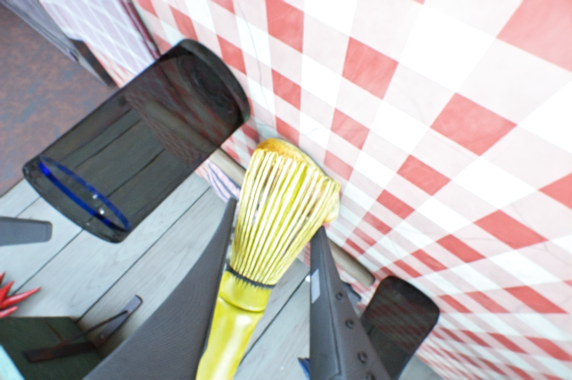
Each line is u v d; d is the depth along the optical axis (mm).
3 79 1009
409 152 163
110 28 342
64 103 958
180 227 785
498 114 113
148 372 80
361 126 175
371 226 276
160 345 86
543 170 118
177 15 225
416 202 195
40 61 1035
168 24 246
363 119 169
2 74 1018
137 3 257
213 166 506
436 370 605
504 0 86
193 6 200
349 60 143
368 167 203
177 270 741
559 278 158
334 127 194
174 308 96
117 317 677
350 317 119
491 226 163
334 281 132
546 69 92
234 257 145
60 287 736
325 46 147
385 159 183
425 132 145
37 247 778
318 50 152
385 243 284
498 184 138
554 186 120
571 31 82
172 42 268
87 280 740
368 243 315
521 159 121
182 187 830
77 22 419
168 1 218
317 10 134
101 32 378
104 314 707
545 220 135
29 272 753
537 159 116
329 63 154
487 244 178
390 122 156
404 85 132
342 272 510
